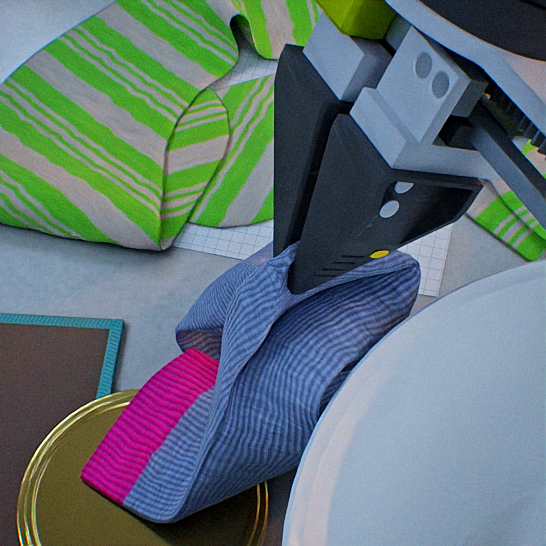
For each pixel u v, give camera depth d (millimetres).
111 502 372
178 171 459
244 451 325
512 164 260
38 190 441
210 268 438
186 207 450
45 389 407
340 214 284
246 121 476
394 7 259
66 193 440
